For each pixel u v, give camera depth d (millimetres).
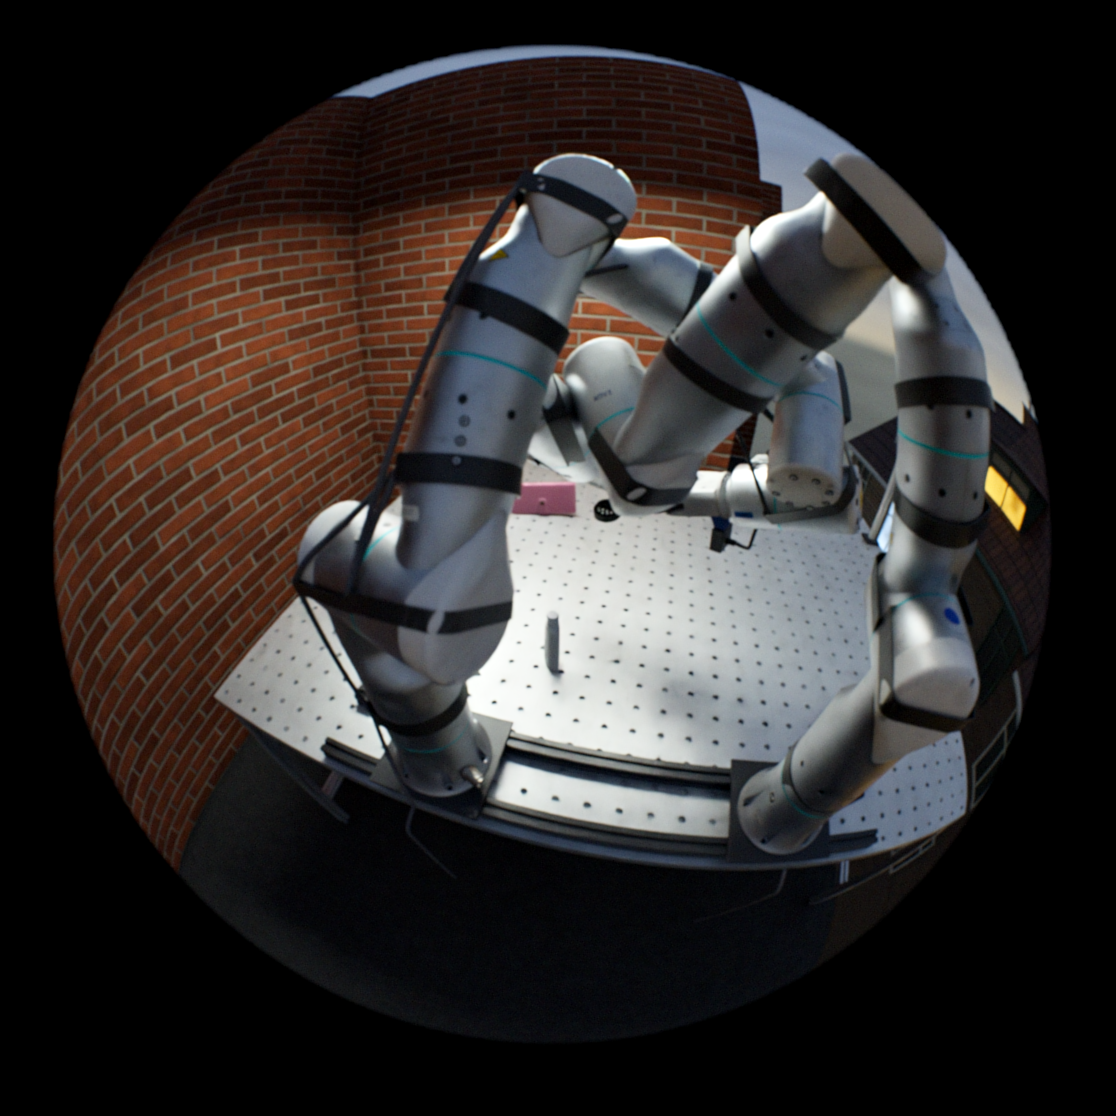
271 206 884
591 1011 587
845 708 339
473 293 292
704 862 473
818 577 1029
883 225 129
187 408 916
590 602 953
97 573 629
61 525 419
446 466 301
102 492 628
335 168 1063
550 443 503
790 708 696
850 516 453
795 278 213
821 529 500
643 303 396
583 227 280
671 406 348
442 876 1004
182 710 975
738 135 841
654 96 809
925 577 283
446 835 1128
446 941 809
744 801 512
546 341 311
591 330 1476
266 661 755
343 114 826
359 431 1866
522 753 631
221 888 684
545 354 317
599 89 833
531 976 722
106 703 596
